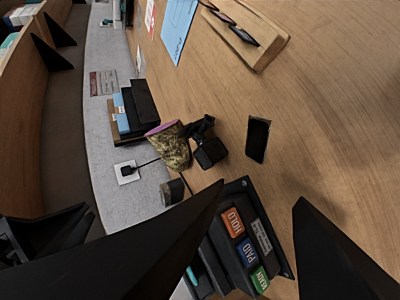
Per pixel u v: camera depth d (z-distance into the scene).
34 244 0.079
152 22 0.322
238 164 0.186
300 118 0.102
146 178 0.502
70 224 0.109
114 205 0.417
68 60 0.571
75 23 0.710
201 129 0.182
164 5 0.240
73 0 0.787
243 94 0.147
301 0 0.068
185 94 0.263
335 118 0.079
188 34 0.199
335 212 0.089
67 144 0.433
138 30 0.484
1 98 0.210
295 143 0.112
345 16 0.052
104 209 0.397
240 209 0.160
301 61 0.087
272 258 0.146
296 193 0.120
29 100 0.339
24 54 0.298
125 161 0.495
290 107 0.107
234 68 0.146
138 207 0.447
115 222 0.395
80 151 0.447
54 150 0.402
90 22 0.753
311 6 0.065
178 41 0.227
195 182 0.334
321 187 0.098
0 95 0.206
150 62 0.419
